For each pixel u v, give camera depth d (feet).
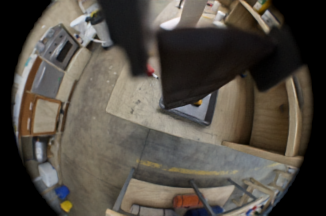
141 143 3.657
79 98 3.681
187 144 3.794
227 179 3.587
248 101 1.099
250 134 1.018
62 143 3.144
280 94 0.586
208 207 1.595
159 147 3.689
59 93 2.665
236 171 3.694
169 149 3.706
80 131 3.438
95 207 2.572
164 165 3.571
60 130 2.974
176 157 3.669
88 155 3.290
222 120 1.008
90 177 3.060
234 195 3.357
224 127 0.997
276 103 0.649
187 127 0.963
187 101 0.437
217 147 3.864
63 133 3.260
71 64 2.931
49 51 1.445
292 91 0.216
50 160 2.411
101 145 3.465
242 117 1.044
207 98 1.023
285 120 0.460
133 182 2.749
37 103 1.445
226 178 3.597
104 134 3.565
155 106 0.971
